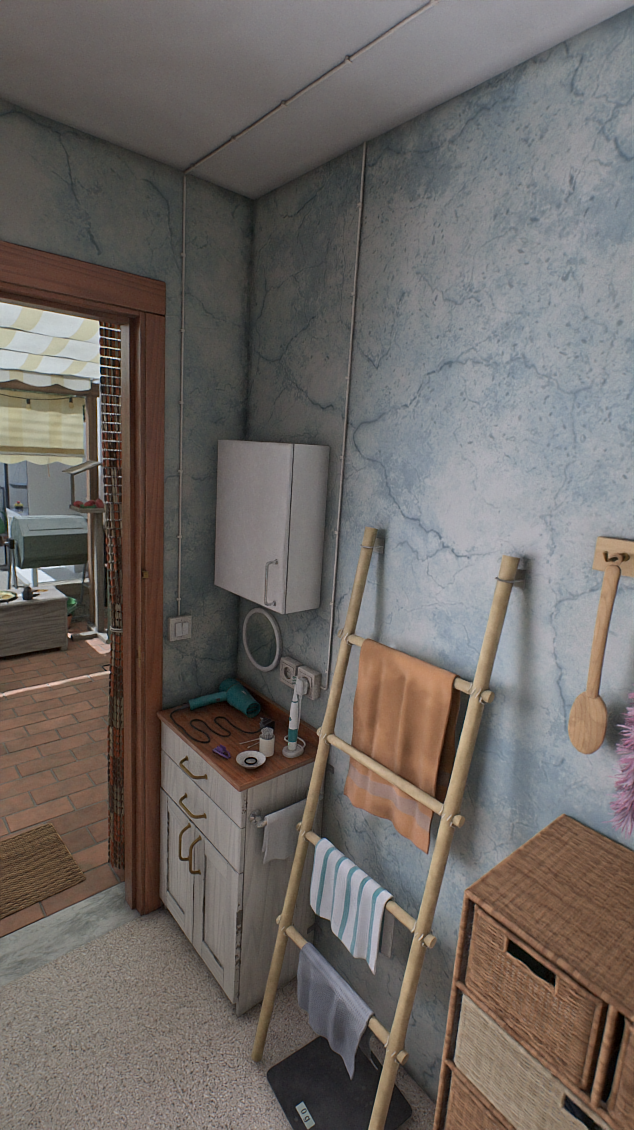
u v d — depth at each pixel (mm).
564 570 1146
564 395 1117
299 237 1685
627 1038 768
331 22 1053
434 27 1049
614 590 1012
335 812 1779
